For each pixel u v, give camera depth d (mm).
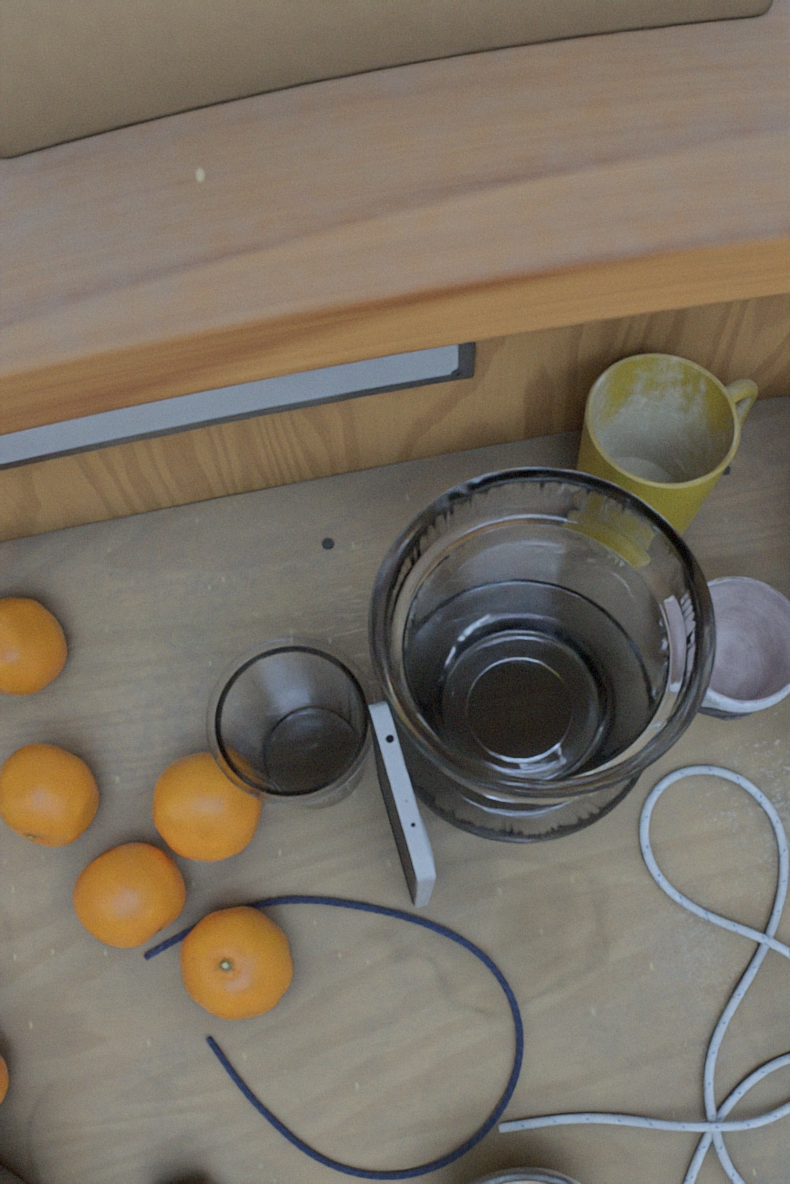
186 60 151
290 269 147
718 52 164
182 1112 488
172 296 146
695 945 512
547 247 147
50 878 540
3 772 509
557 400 599
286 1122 485
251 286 146
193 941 481
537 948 516
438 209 150
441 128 158
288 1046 501
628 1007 501
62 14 136
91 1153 480
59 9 135
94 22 139
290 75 159
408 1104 487
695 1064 487
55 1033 506
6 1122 487
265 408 537
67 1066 499
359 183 153
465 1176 471
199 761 513
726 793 543
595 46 165
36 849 547
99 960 521
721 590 535
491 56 165
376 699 574
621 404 564
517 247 147
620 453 617
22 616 550
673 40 165
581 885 528
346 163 155
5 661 534
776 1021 493
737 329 558
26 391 149
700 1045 491
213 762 515
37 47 141
